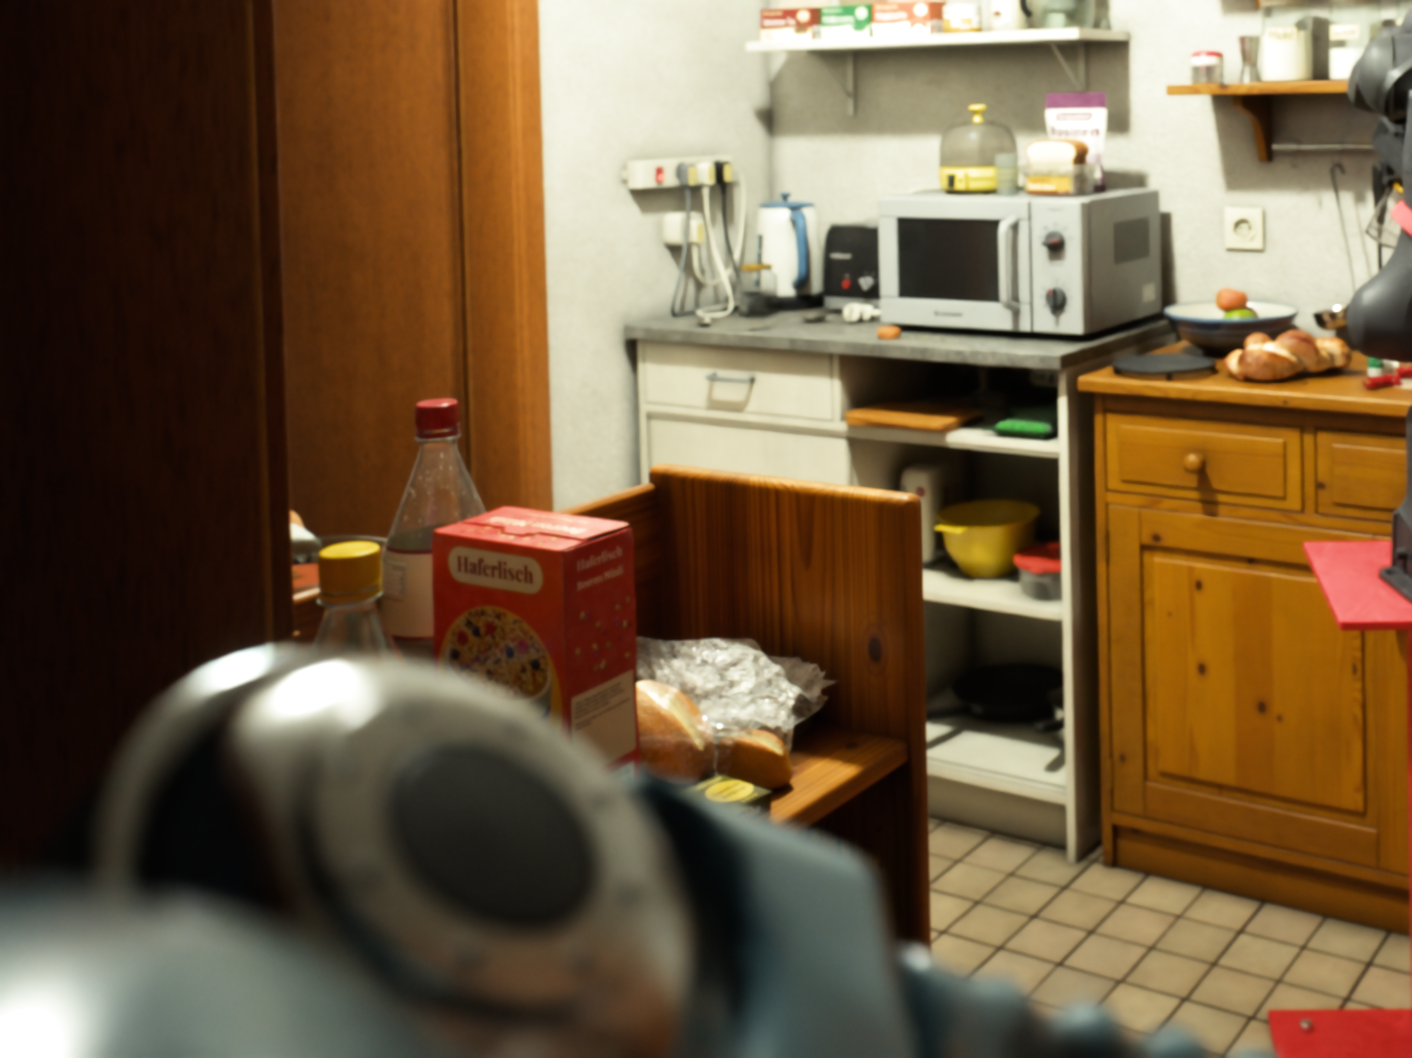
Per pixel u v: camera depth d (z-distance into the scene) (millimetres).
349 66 3169
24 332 718
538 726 254
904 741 1369
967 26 3172
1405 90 2057
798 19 3349
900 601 1367
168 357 777
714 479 1464
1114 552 2741
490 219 3001
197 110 790
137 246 764
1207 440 2645
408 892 209
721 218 3491
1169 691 2702
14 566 714
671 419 3205
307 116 3236
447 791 228
